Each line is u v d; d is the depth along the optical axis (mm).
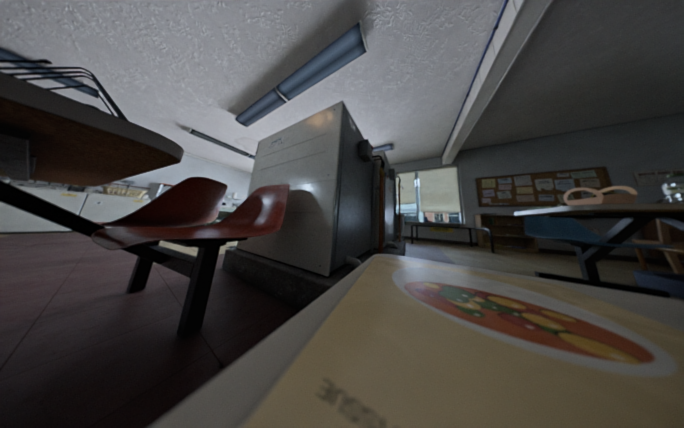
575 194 2364
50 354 369
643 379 57
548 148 2634
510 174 2826
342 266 737
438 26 1227
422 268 188
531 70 1589
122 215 2624
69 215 414
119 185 3069
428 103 2010
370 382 52
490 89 1531
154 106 2313
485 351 67
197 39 1398
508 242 2648
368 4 1122
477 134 2730
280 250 800
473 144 3067
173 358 373
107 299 606
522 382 54
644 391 53
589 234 1165
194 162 4140
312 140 852
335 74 1671
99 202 2434
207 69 1683
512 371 58
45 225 2073
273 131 2834
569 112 2126
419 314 92
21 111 169
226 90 1954
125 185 3111
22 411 264
